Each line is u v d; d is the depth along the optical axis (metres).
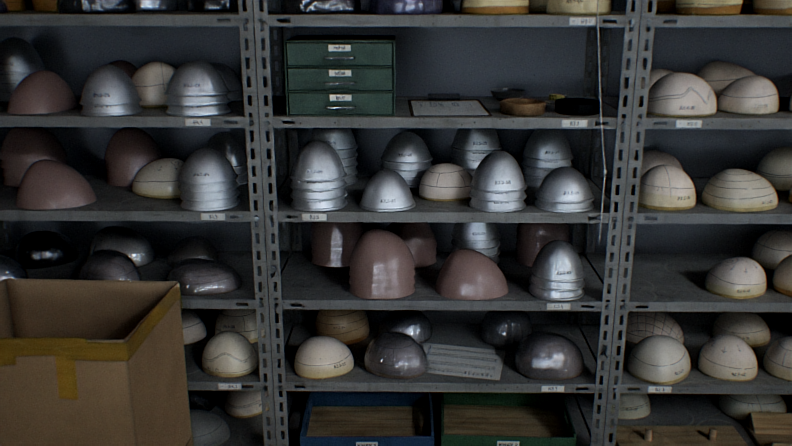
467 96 2.542
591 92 2.542
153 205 2.273
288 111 2.139
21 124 2.145
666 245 2.806
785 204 2.292
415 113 2.174
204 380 2.379
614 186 2.174
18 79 2.405
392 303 2.289
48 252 2.547
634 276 2.481
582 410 2.734
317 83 2.114
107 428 1.904
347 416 2.683
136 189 2.379
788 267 2.325
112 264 2.319
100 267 2.312
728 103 2.202
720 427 2.596
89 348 1.838
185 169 2.212
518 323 2.599
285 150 2.572
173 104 2.136
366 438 2.455
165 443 2.112
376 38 2.183
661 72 2.389
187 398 2.295
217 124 2.139
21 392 1.884
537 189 2.460
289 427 2.626
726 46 2.598
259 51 2.077
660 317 2.614
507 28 2.589
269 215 2.211
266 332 2.318
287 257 2.656
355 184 2.520
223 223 2.802
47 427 1.911
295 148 2.609
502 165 2.196
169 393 2.138
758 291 2.313
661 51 2.605
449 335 2.691
